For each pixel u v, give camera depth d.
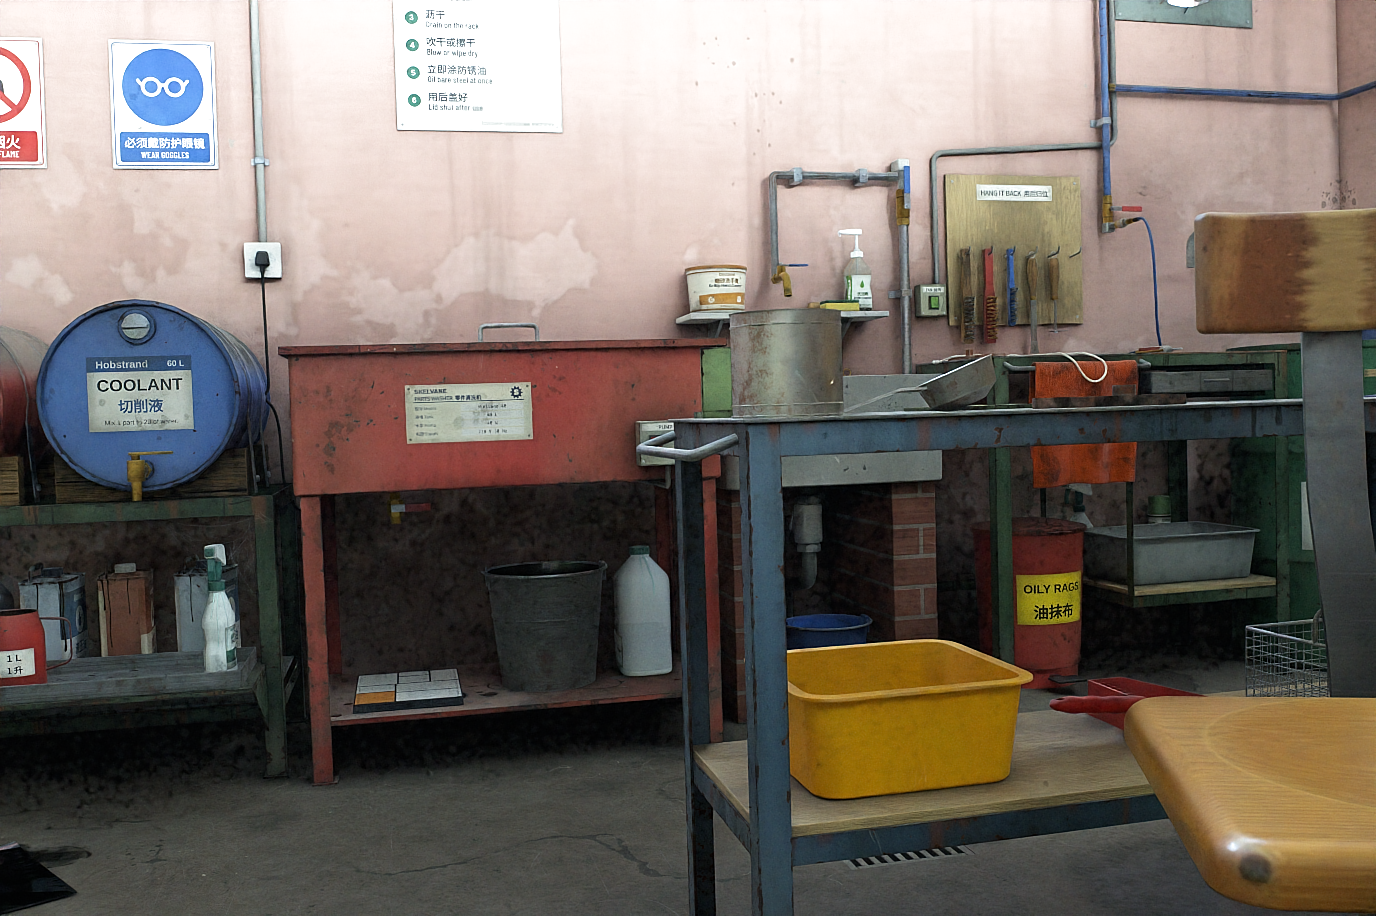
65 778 2.585
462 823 2.235
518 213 3.191
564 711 3.060
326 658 2.489
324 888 1.938
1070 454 2.968
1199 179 3.653
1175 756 0.965
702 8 3.286
